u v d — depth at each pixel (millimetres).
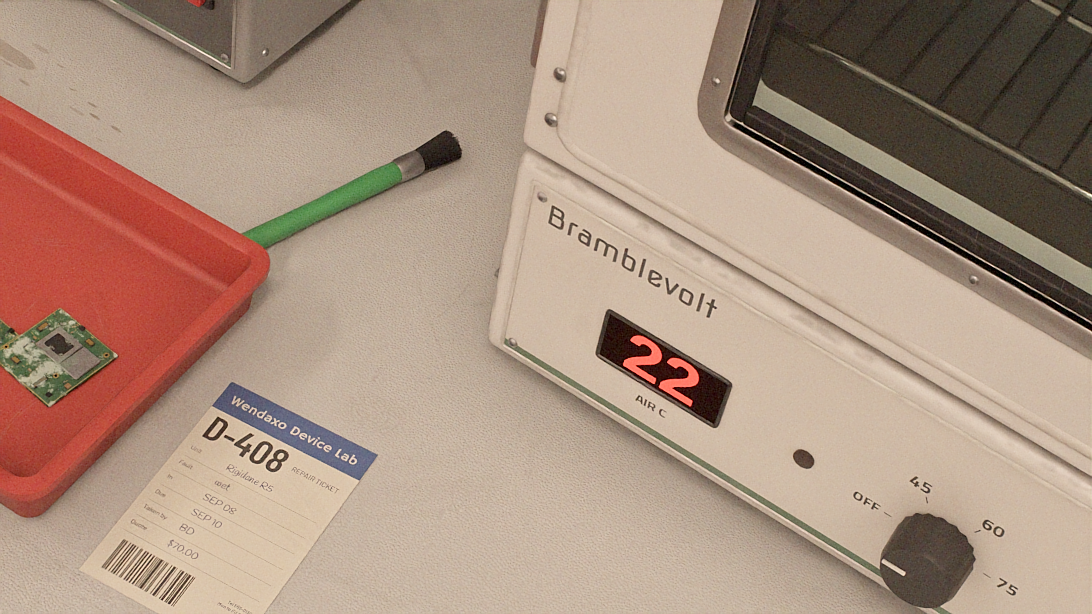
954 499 663
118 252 803
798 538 748
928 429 650
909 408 650
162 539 712
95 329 773
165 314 783
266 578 707
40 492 686
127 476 731
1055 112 750
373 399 771
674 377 717
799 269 644
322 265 817
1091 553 636
